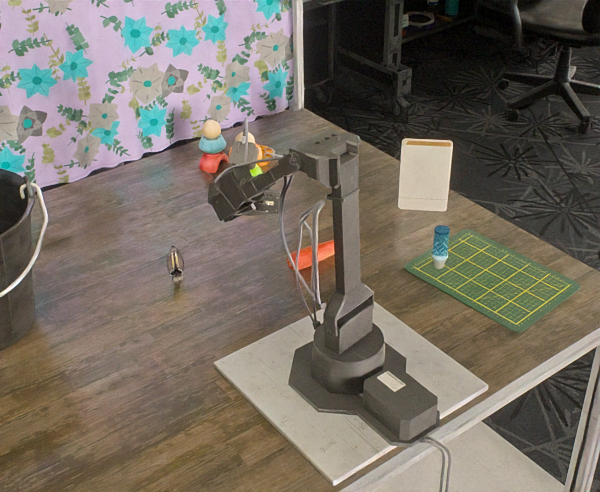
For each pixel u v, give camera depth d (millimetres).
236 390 1542
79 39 2020
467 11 5174
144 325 1694
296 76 2433
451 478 2164
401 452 1421
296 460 1408
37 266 1862
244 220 2001
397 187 2114
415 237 1934
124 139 2207
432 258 1862
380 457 1411
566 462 2504
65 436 1459
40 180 2125
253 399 1506
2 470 1401
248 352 1606
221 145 2164
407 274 1820
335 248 1398
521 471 2180
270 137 2339
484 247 1894
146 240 1938
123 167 2213
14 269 1563
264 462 1405
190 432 1461
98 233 1964
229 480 1376
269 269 1841
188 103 2284
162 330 1681
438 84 4667
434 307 1728
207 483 1372
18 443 1448
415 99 4518
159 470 1395
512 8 3960
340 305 1429
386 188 2111
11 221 1695
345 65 4461
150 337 1664
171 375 1576
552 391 2741
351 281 1433
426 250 1892
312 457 1396
